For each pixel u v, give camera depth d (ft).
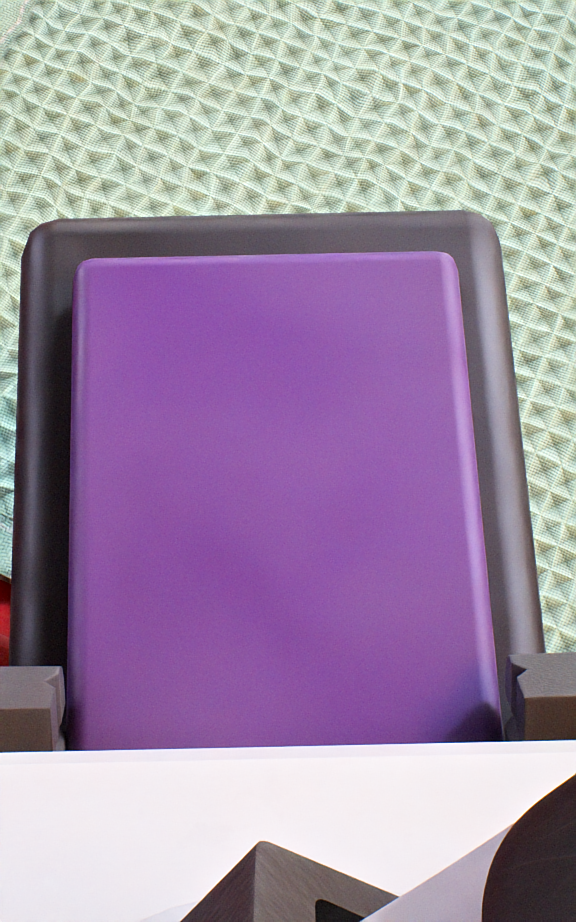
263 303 0.933
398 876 0.575
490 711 0.834
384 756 0.652
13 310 1.270
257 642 0.850
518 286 1.300
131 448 0.897
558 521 1.225
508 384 0.953
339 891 0.333
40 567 0.906
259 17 1.387
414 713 0.833
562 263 1.310
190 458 0.894
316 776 0.640
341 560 0.868
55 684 0.815
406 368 0.914
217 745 0.828
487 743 0.666
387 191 1.328
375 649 0.847
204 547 0.872
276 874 0.320
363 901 0.337
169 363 0.918
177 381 0.913
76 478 0.893
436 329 0.924
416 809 0.615
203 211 1.312
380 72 1.372
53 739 0.789
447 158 1.343
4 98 1.344
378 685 0.839
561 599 1.202
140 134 1.337
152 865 0.587
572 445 1.250
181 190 1.319
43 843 0.603
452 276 0.941
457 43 1.387
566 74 1.380
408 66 1.375
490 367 0.953
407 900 0.325
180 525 0.877
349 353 0.919
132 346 0.923
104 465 0.893
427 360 0.916
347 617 0.855
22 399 0.957
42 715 0.782
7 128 1.333
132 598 0.861
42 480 0.927
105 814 0.620
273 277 0.940
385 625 0.853
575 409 1.261
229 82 1.361
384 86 1.367
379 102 1.360
